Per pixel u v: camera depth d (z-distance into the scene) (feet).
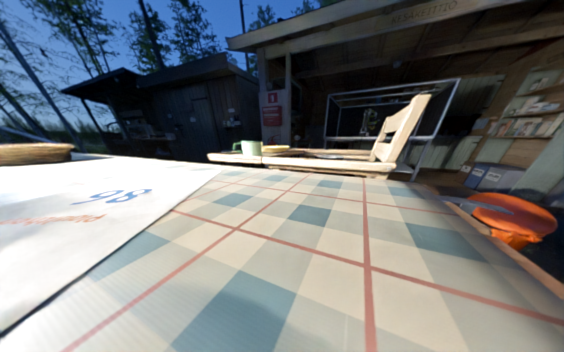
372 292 0.223
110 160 1.551
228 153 1.809
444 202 0.542
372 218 0.425
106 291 0.225
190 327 0.182
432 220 0.412
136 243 0.328
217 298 0.215
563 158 4.558
